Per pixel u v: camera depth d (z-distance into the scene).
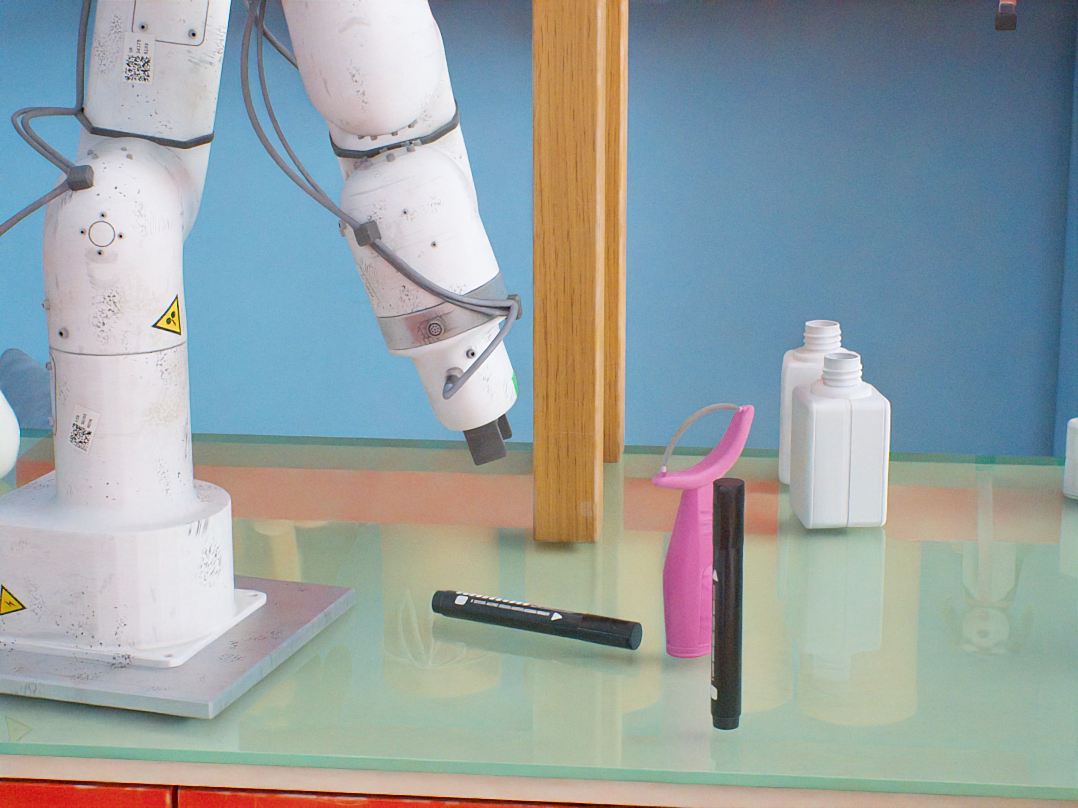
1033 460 1.779
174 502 1.318
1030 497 1.692
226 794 1.212
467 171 1.353
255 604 1.381
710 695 1.296
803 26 2.978
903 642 1.383
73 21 3.084
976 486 1.721
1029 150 2.984
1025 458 1.779
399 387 3.156
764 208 3.041
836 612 1.437
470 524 1.625
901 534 1.601
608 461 1.754
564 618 1.359
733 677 1.215
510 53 3.029
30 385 2.899
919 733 1.241
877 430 1.568
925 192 3.012
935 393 3.075
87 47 3.090
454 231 1.278
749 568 1.525
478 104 3.050
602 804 1.195
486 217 3.085
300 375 3.168
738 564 1.202
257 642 1.326
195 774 1.208
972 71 2.968
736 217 3.048
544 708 1.277
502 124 3.053
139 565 1.290
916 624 1.415
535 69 1.479
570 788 1.187
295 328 3.153
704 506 1.315
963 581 1.498
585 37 1.470
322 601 1.398
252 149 3.099
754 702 1.286
